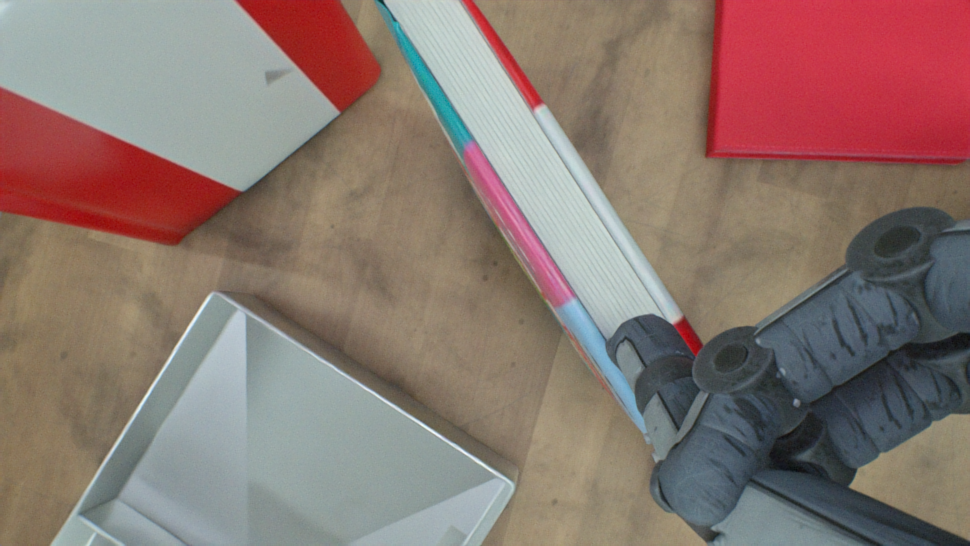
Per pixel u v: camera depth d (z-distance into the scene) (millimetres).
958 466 392
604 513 403
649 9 393
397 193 403
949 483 393
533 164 199
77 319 414
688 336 197
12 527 420
